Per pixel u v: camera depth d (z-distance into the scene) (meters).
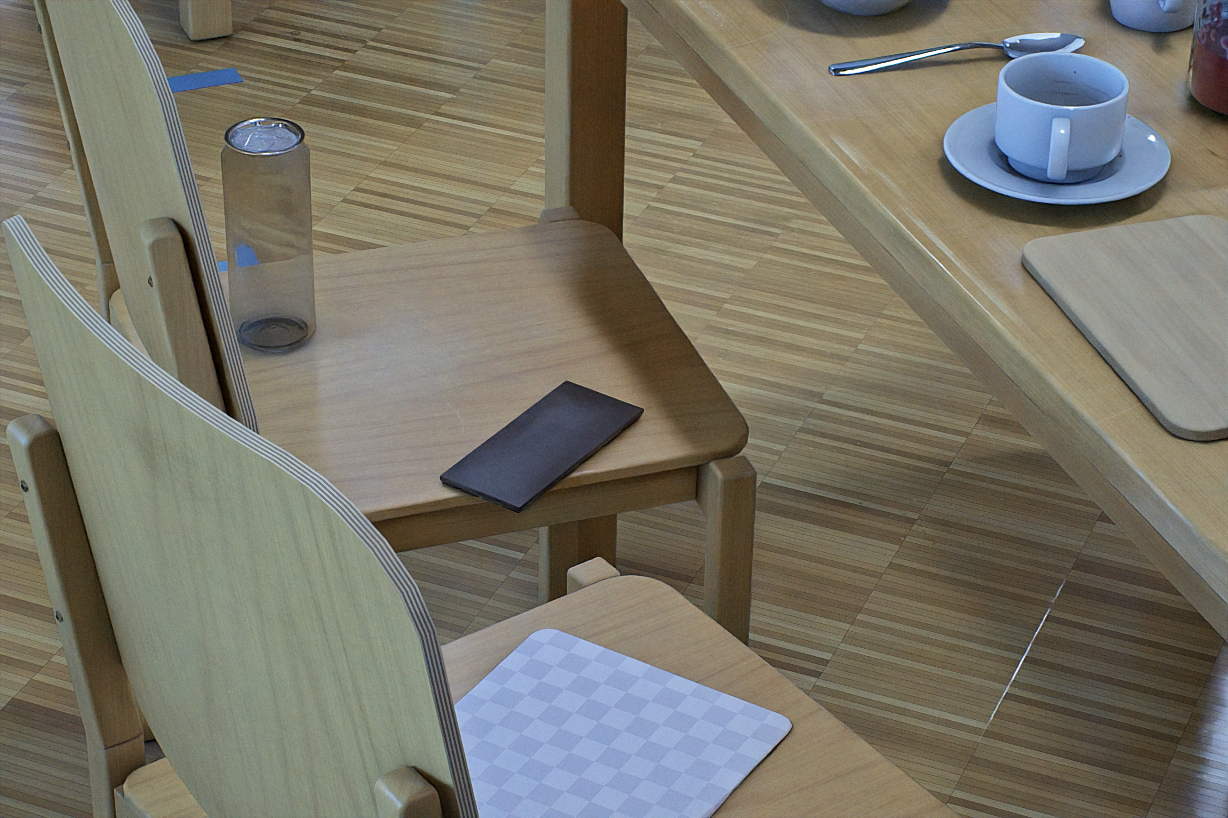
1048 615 2.924
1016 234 2.007
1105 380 1.858
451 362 2.402
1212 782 2.720
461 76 3.857
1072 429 1.842
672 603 2.141
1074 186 2.034
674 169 3.660
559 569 2.789
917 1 2.303
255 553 1.567
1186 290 1.932
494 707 2.032
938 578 2.972
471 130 3.735
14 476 3.092
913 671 2.847
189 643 1.701
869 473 3.122
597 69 2.634
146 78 1.981
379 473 2.270
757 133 2.310
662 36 2.452
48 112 3.756
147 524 1.668
